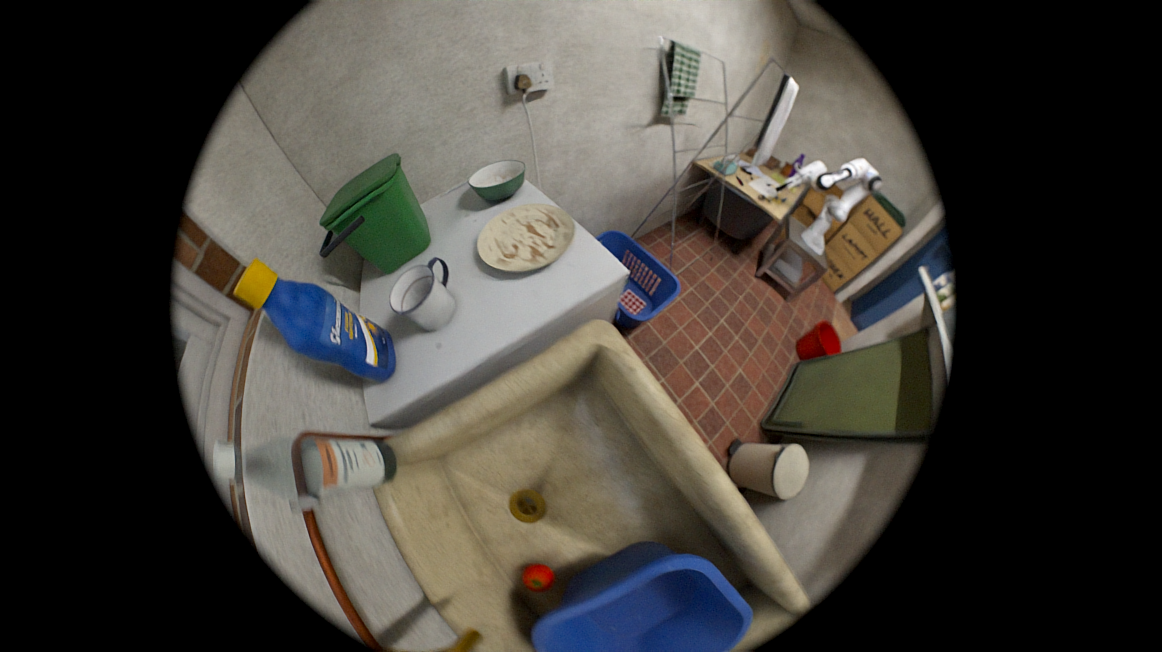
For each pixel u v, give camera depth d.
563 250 0.363
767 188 0.989
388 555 0.115
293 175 0.216
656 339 1.151
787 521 0.299
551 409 0.383
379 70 0.210
